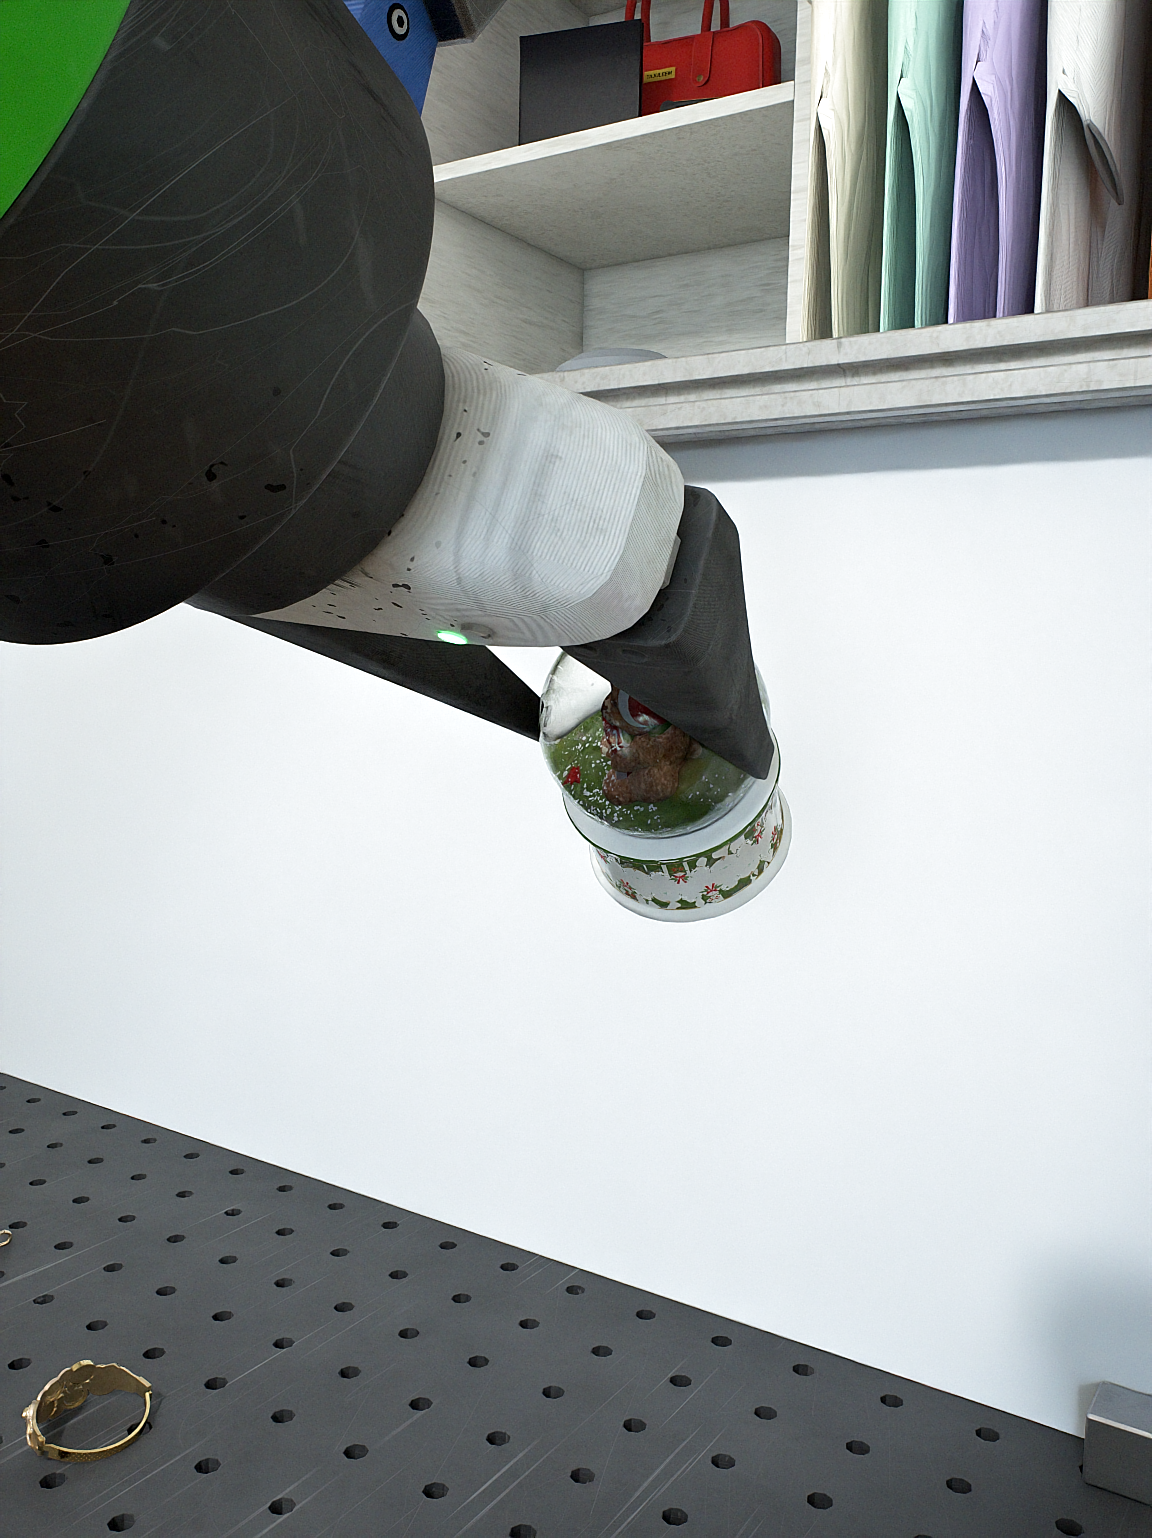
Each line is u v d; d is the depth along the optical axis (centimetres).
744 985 75.6
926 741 68.7
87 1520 58.8
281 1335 74.8
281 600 19.9
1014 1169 67.5
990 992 67.6
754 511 73.3
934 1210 70.1
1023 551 65.2
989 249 100.9
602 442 20.2
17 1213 89.9
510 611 20.3
